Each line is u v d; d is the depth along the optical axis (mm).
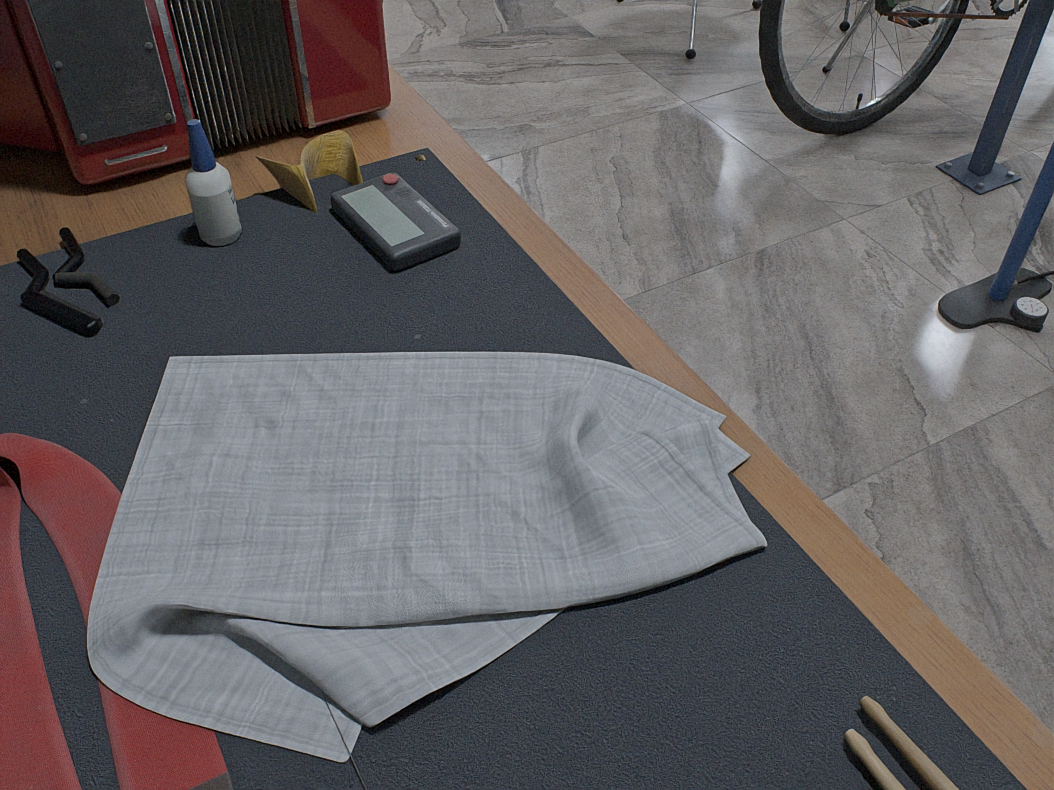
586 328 744
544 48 2838
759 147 2464
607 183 2344
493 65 2762
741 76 2727
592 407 650
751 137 2498
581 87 2676
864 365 1902
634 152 2443
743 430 677
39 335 734
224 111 892
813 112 2408
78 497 624
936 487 1687
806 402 1830
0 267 792
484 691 533
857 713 525
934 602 1524
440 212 851
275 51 886
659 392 695
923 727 520
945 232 2214
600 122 2545
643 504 613
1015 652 1463
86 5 769
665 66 2766
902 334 1967
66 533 604
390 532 599
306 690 531
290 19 862
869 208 2279
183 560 590
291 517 614
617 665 545
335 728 516
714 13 3012
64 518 612
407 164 904
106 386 696
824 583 584
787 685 537
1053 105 2626
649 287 2067
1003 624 1497
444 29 2920
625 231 2207
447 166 910
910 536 1613
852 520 1636
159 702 525
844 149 2461
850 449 1748
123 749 507
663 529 601
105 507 619
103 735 514
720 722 521
